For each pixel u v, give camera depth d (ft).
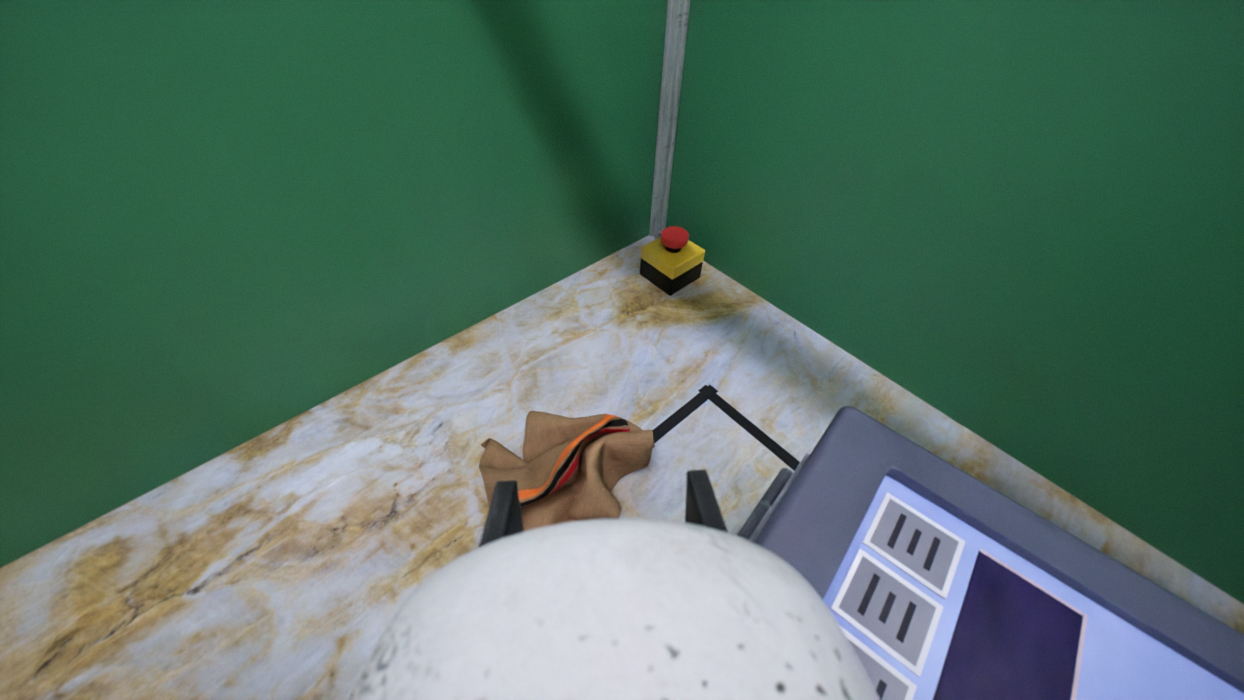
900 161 1.534
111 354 1.283
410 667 0.182
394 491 1.586
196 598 1.355
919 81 1.392
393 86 1.371
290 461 1.655
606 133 2.011
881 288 1.794
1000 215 1.396
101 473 1.437
